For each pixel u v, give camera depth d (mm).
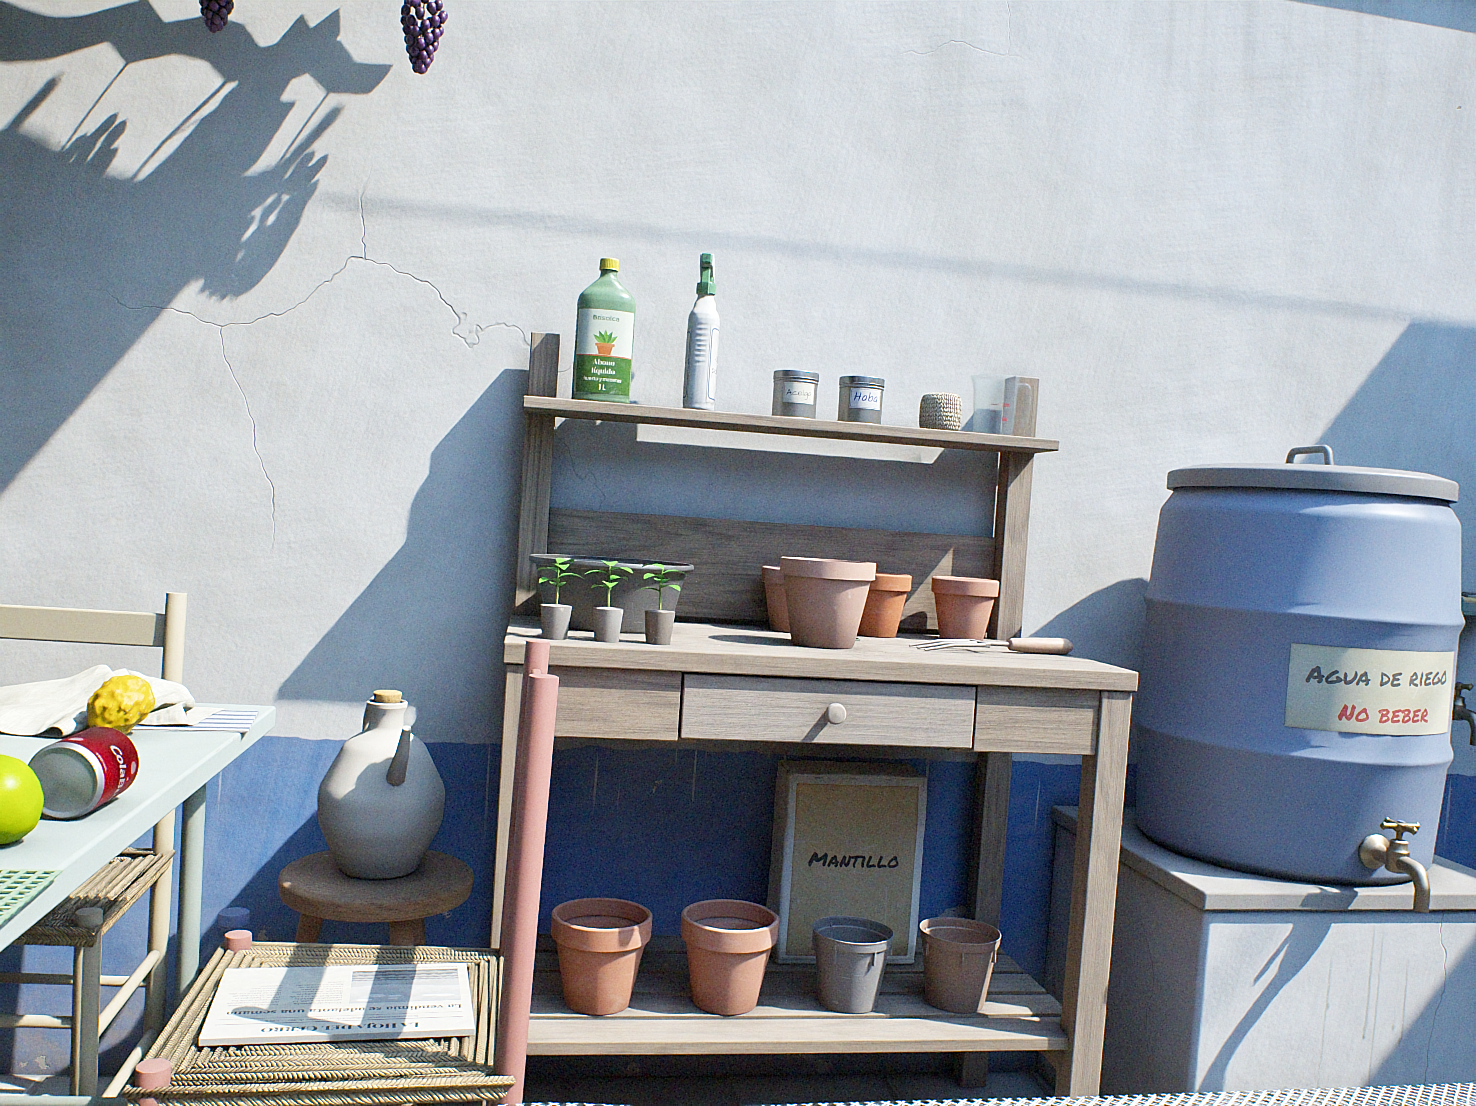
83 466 2007
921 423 2147
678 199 2153
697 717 1695
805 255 2195
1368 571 1820
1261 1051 1812
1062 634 2306
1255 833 1874
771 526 2172
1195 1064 1796
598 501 2151
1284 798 1851
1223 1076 1803
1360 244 2379
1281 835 1856
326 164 2052
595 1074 2191
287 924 2091
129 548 2024
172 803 1172
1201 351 2331
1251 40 2324
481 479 2116
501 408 2117
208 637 2051
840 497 2224
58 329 1992
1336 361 2380
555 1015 1784
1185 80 2304
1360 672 1819
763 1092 2171
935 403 2124
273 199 2040
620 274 2142
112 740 1063
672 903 2202
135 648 2032
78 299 1995
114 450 2014
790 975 2008
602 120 2126
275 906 2087
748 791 2217
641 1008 1830
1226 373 2341
